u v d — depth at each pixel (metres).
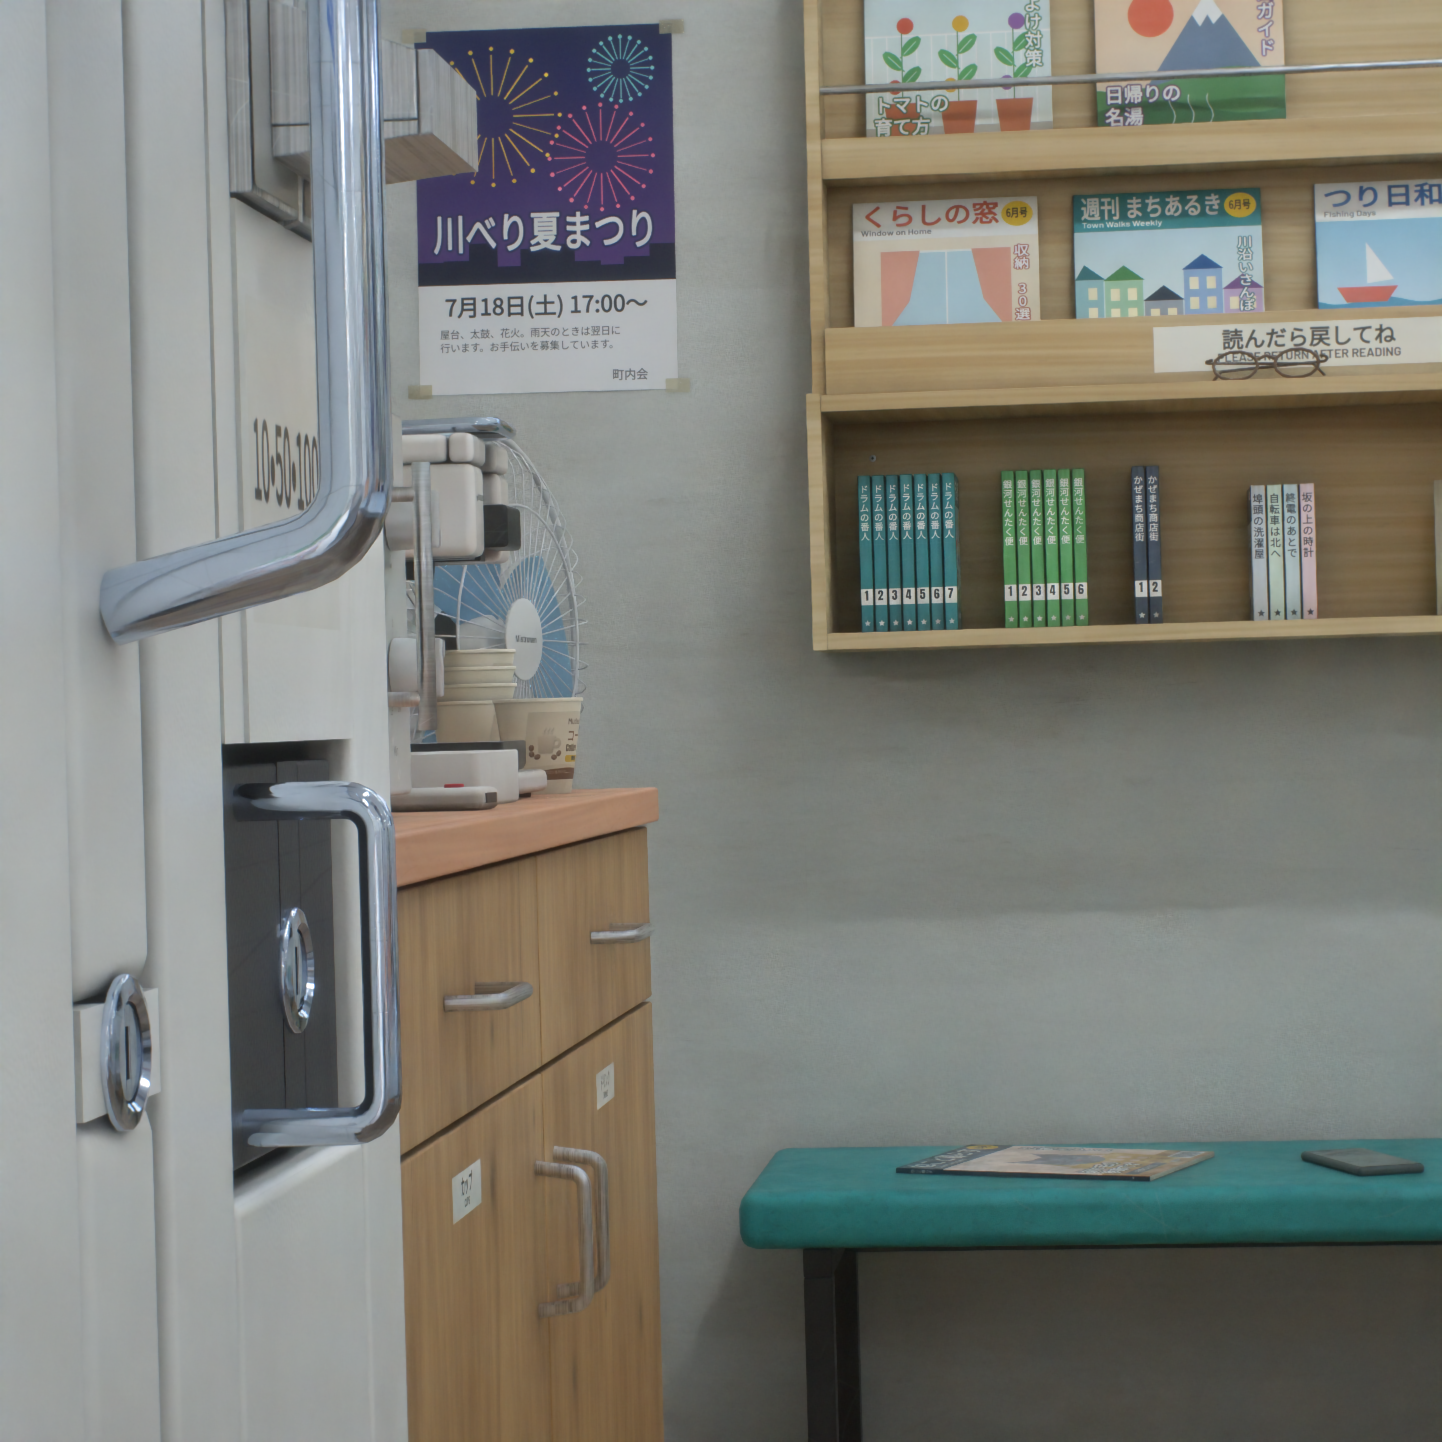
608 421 4.155
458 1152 2.223
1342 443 4.059
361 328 0.560
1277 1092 4.077
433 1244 2.134
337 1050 0.751
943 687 4.116
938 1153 4.001
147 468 0.598
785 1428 4.136
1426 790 4.060
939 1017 4.117
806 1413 4.133
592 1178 2.787
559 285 4.159
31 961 0.523
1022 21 4.078
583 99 4.156
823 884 4.130
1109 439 4.086
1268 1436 4.079
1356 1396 4.069
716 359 4.142
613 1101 2.915
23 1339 0.514
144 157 0.599
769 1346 4.137
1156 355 3.985
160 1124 0.597
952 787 4.115
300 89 0.671
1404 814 4.062
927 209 4.099
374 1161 0.760
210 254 0.642
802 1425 4.134
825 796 4.130
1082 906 4.100
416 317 4.178
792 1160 3.975
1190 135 4.008
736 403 4.140
